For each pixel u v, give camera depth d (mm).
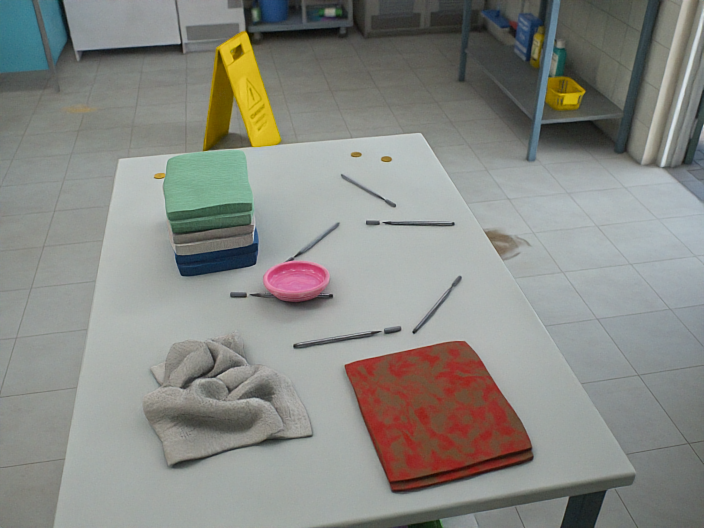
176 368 1092
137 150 3755
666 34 3270
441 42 5214
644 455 2080
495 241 3023
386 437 1022
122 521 923
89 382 1133
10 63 4291
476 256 1422
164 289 1336
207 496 955
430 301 1303
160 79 4613
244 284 1348
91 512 934
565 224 3134
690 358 2421
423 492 960
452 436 1021
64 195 3362
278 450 1020
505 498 957
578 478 977
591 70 3981
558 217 3183
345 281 1355
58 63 4882
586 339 2505
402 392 1096
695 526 1882
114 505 943
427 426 1038
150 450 1020
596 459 1004
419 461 985
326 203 1597
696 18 3167
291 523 921
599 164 3607
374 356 1182
